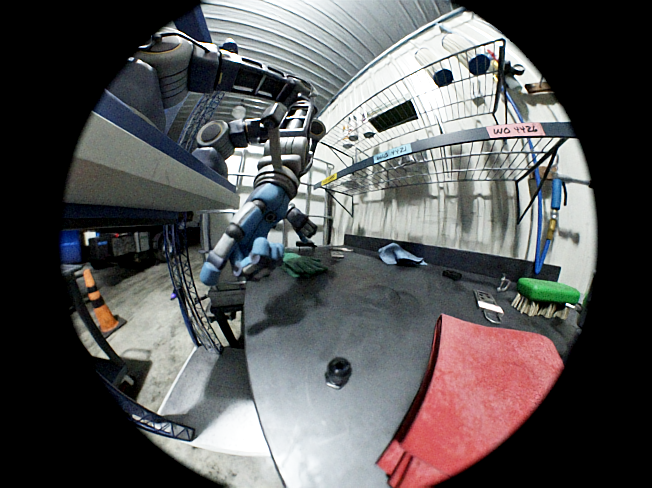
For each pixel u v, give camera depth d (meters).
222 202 0.225
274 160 0.107
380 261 0.420
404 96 0.205
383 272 0.307
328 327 0.119
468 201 0.251
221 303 0.494
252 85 0.095
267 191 0.110
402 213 0.527
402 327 0.106
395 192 0.533
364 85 0.506
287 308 0.149
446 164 0.273
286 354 0.075
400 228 0.542
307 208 0.817
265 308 0.139
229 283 0.520
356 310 0.153
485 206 0.192
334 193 1.000
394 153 0.233
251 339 0.081
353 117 0.487
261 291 0.181
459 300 0.121
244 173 0.529
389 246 0.419
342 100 0.779
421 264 0.350
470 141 0.078
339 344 0.093
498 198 0.135
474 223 0.240
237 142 0.235
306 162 0.173
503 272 0.112
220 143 0.186
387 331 0.105
